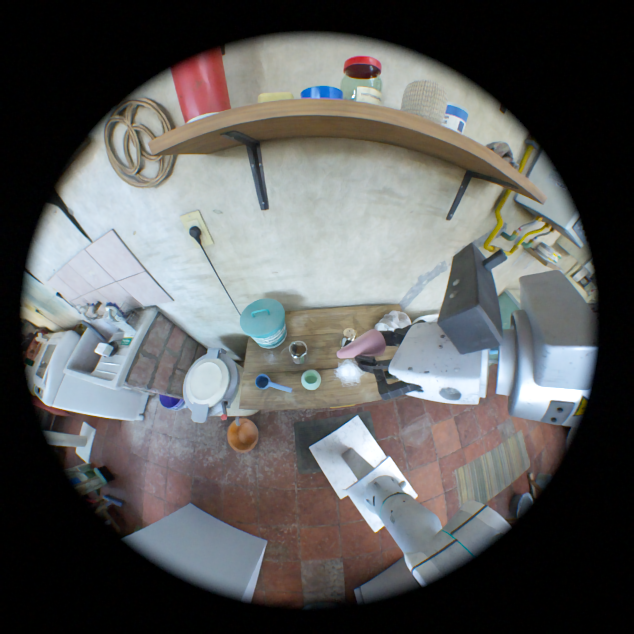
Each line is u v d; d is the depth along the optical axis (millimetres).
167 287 532
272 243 447
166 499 557
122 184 188
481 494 469
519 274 531
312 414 1059
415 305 778
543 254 290
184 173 233
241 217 364
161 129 134
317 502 675
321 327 658
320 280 598
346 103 91
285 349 600
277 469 818
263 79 109
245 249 453
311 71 102
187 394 592
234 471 788
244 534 496
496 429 748
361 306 723
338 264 535
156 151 97
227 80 97
